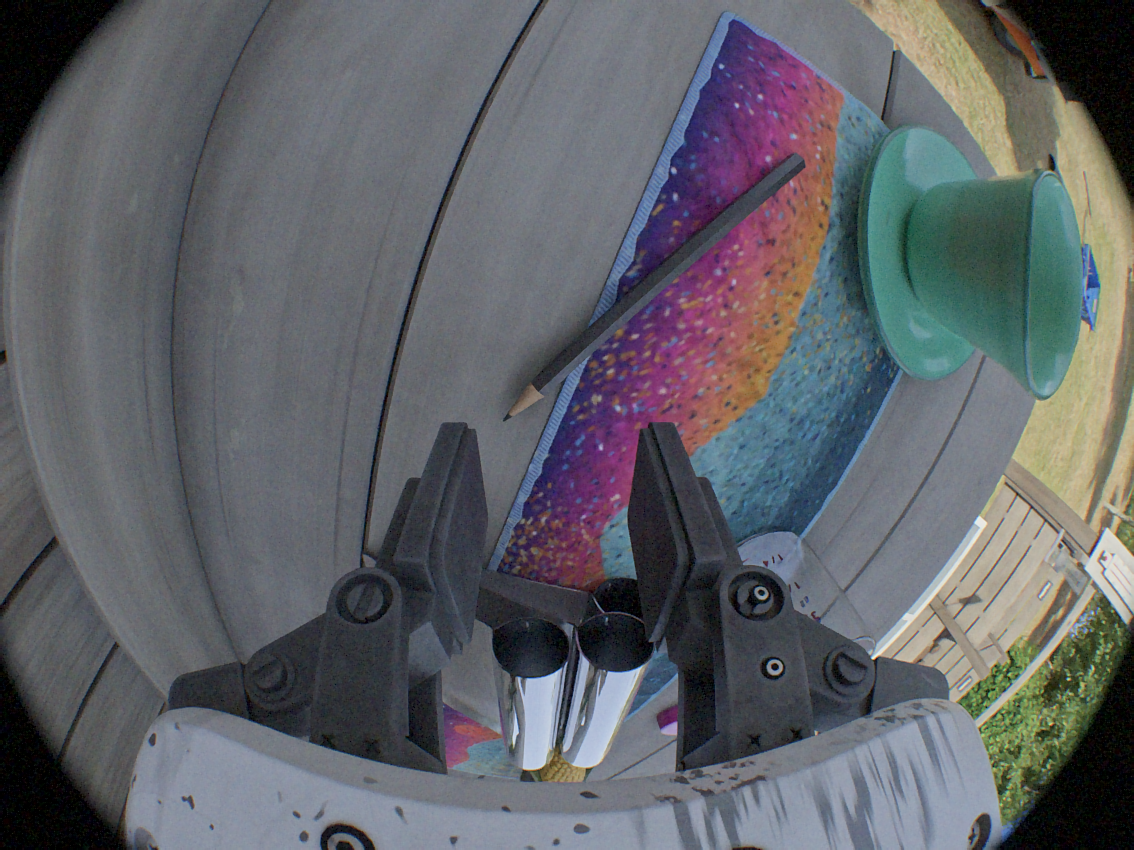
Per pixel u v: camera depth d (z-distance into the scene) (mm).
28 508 58
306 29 80
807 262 131
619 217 126
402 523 72
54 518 57
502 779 354
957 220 77
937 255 92
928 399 159
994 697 1260
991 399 161
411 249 128
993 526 1413
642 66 102
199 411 148
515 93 106
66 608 78
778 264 132
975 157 97
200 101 75
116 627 90
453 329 141
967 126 641
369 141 109
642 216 126
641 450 88
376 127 107
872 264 115
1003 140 604
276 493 168
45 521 72
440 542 60
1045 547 932
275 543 182
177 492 158
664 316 140
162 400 133
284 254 124
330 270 128
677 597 63
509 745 169
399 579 61
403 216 123
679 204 124
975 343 92
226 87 84
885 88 92
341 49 89
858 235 113
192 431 152
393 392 150
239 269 123
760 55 95
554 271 134
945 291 95
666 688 249
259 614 213
